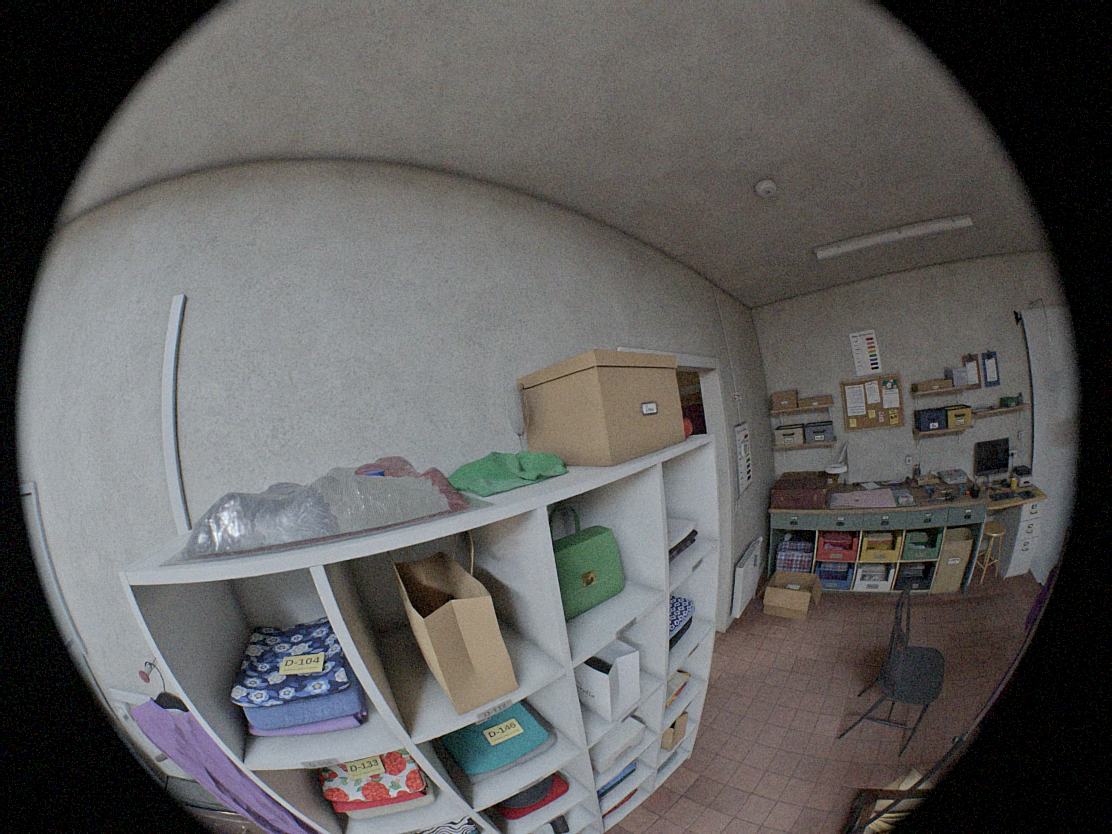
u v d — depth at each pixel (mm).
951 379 970
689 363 1617
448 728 303
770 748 667
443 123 598
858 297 1810
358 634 328
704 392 1974
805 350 2418
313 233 571
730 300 2401
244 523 244
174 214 248
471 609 395
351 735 237
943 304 986
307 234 560
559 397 724
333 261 614
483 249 901
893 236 851
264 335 506
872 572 1469
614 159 865
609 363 635
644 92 530
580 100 578
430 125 592
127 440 223
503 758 400
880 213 766
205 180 293
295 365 559
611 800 521
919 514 1061
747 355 2486
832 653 1087
